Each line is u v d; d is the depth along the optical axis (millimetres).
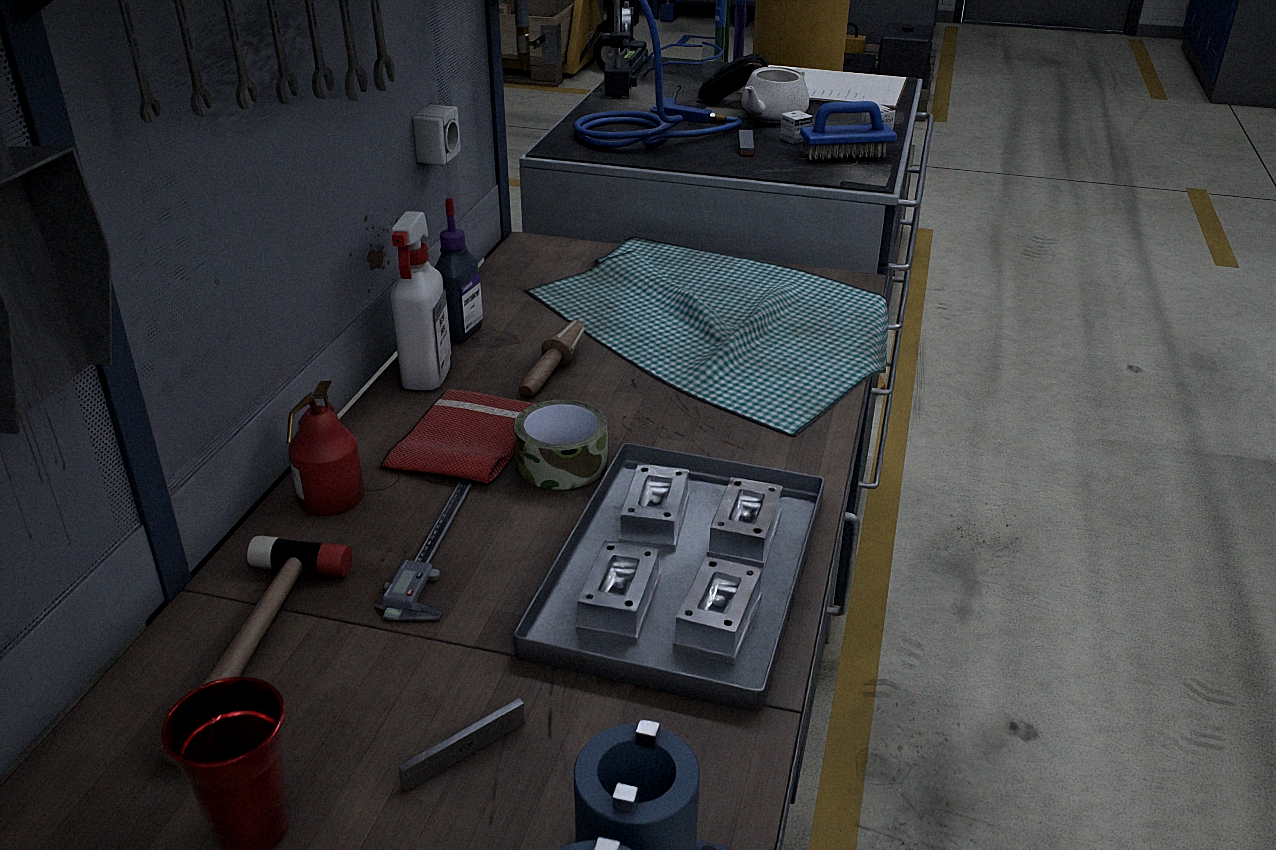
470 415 1485
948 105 5626
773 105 2124
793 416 1503
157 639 1137
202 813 900
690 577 1221
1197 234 4292
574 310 1754
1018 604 2516
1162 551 2680
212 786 862
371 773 999
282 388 1357
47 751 1016
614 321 1724
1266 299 3828
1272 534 2741
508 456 1408
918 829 2011
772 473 1353
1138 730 2211
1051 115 5511
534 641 1099
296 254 1344
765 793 986
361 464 1400
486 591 1204
